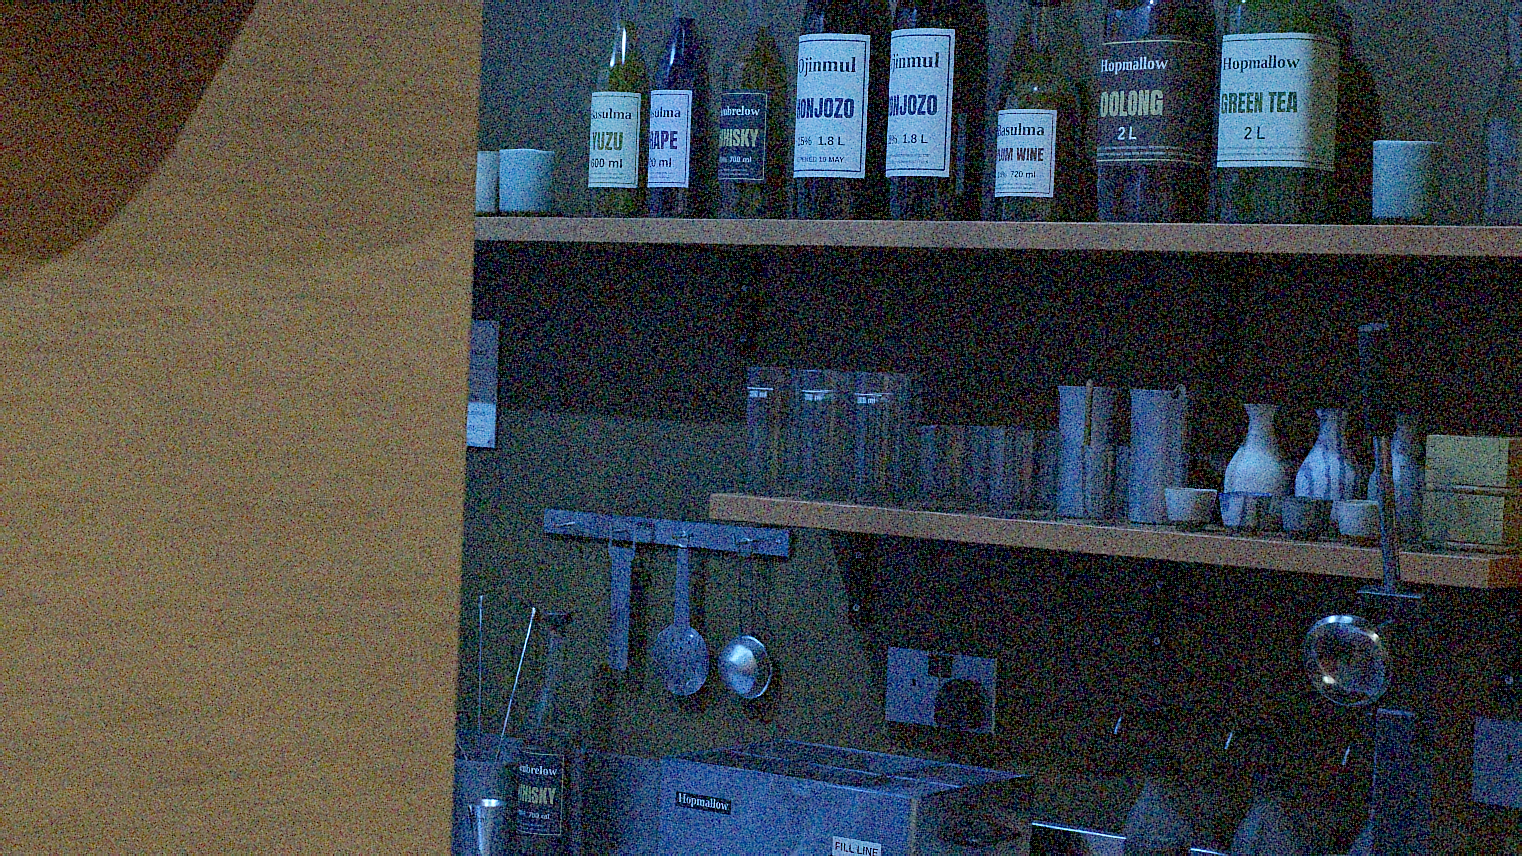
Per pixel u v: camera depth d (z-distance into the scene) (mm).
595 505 3493
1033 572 3110
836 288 3272
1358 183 2877
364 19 1259
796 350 3306
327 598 1262
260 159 1235
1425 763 2414
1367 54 2871
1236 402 2960
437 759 1297
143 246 1207
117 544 1207
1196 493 2776
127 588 1211
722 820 2990
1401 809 2407
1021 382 3120
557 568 3531
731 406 3365
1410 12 2843
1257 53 2793
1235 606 2960
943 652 3168
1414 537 2742
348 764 1272
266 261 1239
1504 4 2783
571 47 3518
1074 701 3078
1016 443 3123
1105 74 2885
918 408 3202
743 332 3344
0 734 1183
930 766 3093
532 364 3556
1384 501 2367
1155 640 3006
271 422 1244
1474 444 2651
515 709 3573
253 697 1245
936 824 2872
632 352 3457
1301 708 2914
